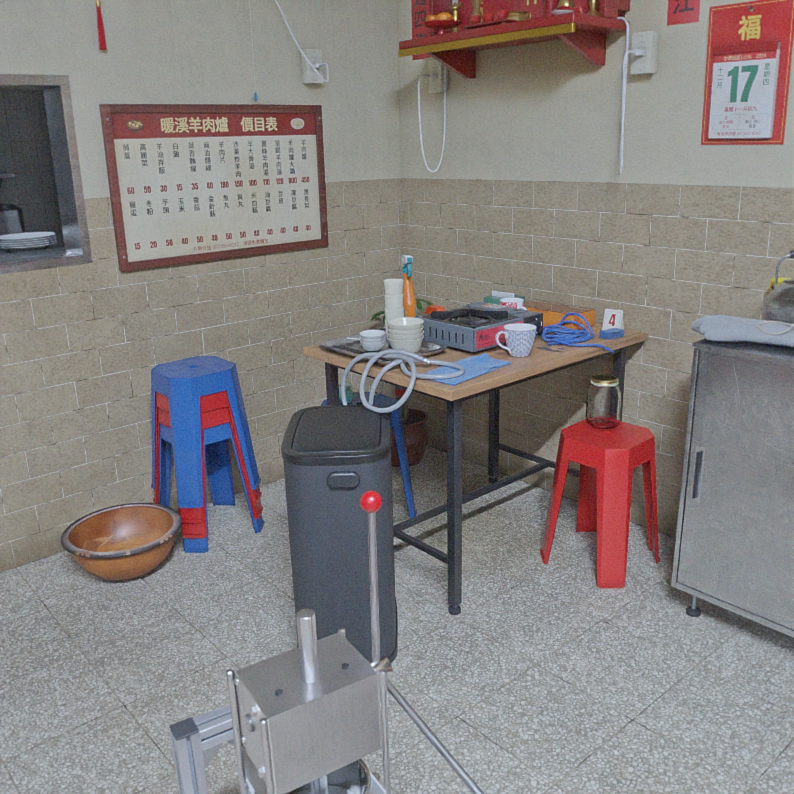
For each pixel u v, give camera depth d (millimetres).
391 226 3518
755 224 2344
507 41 2735
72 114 2527
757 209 2330
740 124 2289
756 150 2292
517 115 2928
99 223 2666
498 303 2999
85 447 2804
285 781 1028
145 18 2614
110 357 2794
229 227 2980
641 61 2459
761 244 2345
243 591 2551
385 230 3500
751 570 2118
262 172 3021
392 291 2507
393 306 2522
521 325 2460
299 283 3260
